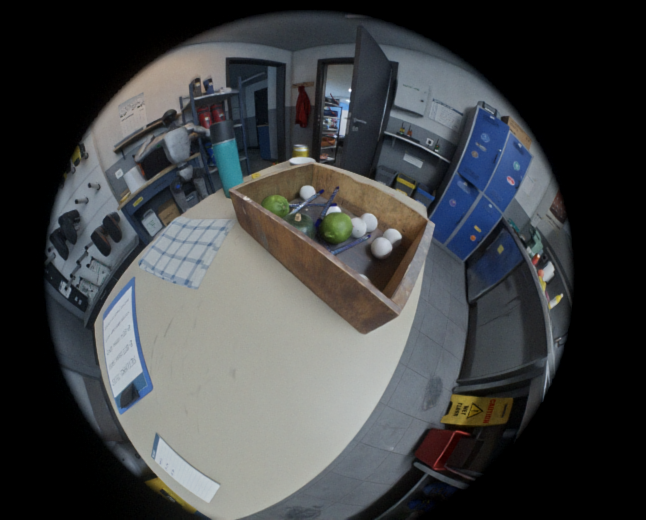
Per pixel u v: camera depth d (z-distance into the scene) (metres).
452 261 1.345
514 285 0.408
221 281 0.247
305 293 0.243
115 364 0.098
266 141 2.340
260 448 0.107
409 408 0.601
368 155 1.415
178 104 0.422
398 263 0.280
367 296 0.146
